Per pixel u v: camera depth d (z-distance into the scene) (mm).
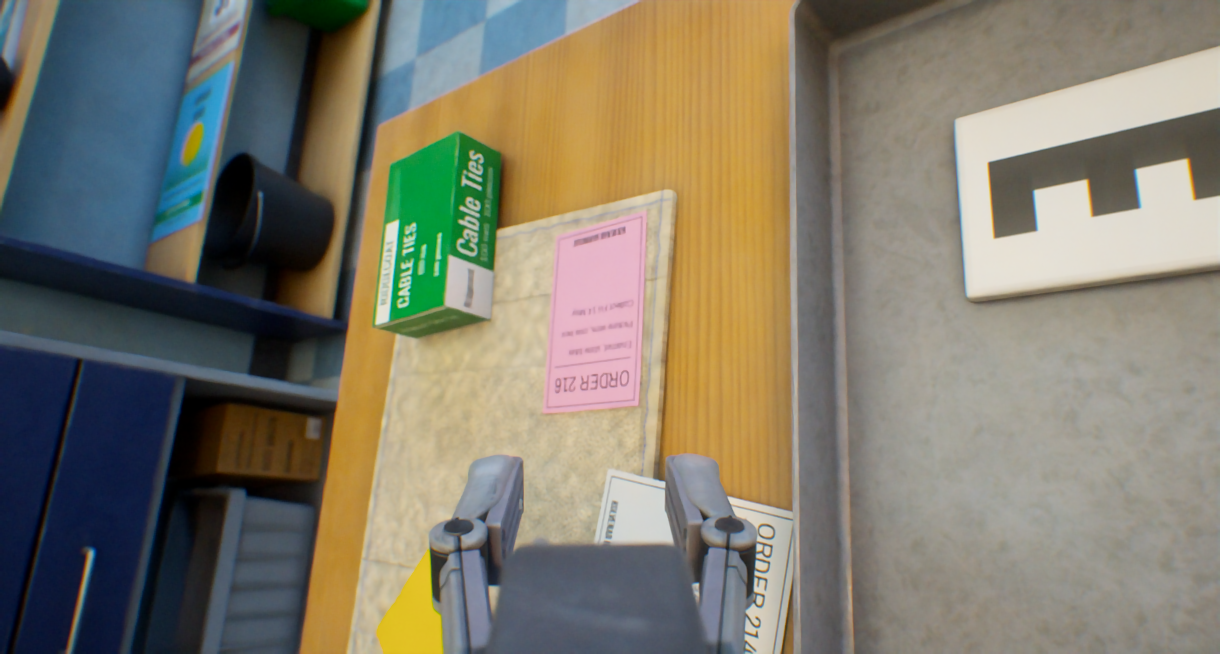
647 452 353
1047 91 278
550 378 403
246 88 2216
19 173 1759
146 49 2012
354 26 2300
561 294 413
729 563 146
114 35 1954
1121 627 228
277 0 2201
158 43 2037
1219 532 219
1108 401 244
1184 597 221
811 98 318
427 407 466
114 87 1940
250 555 1647
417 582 432
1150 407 236
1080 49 274
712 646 123
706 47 395
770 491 314
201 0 2143
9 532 1209
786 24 366
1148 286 244
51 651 1233
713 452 336
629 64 430
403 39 2233
